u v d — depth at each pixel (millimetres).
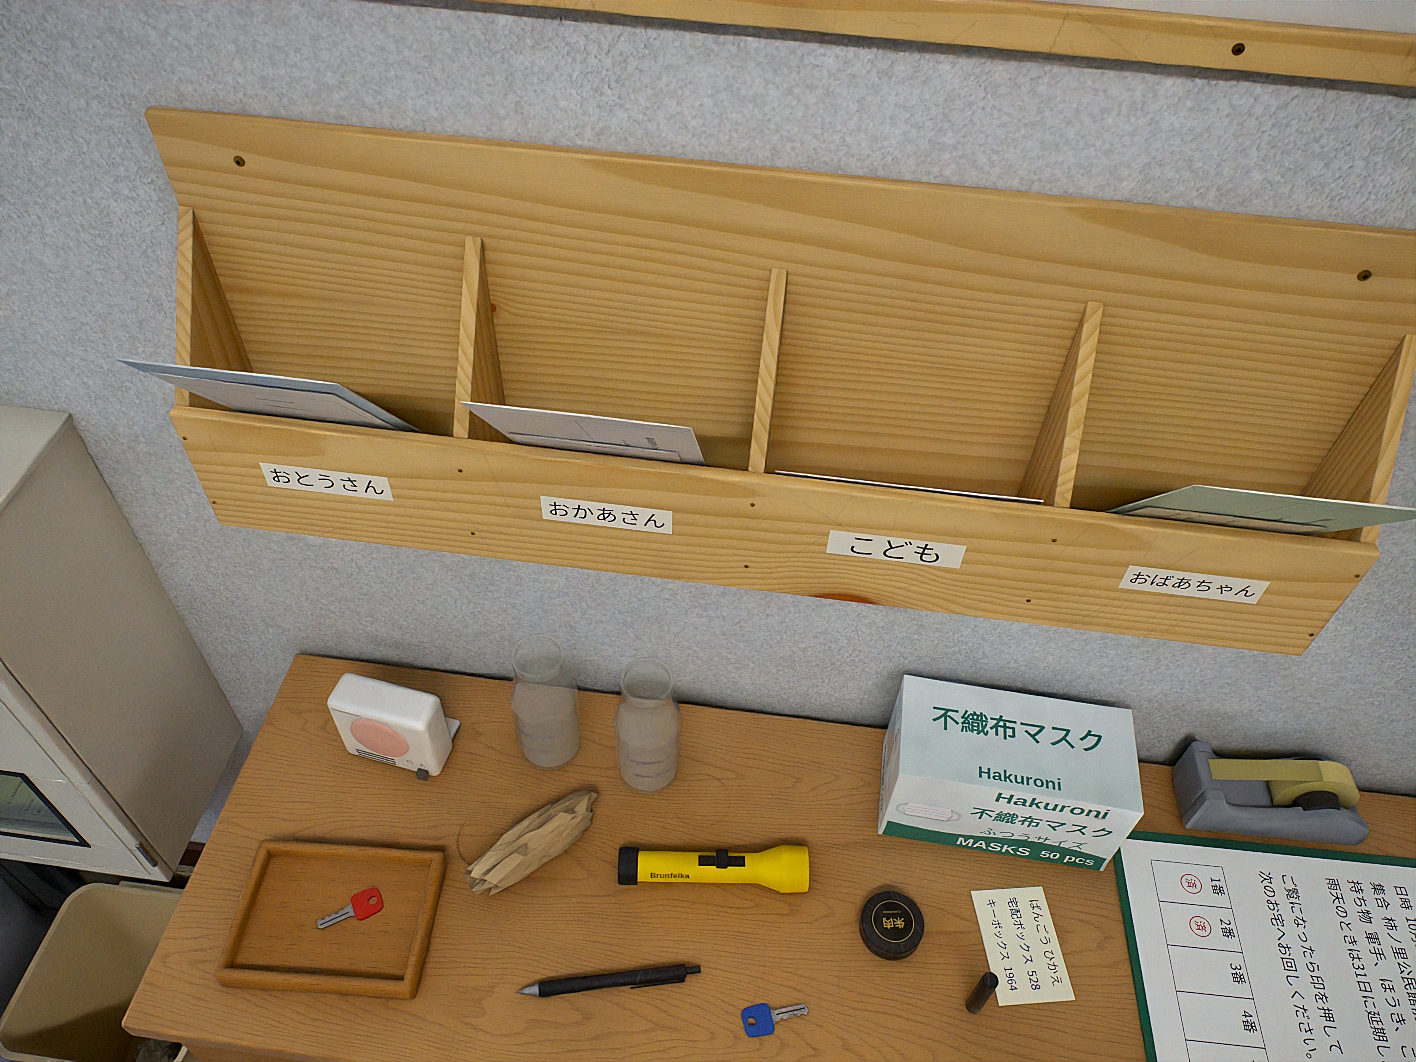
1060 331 636
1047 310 626
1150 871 888
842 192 587
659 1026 798
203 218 654
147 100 610
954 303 631
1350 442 653
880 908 845
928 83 546
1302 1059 794
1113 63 527
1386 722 897
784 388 696
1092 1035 804
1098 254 595
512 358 706
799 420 715
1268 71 506
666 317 665
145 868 1028
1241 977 832
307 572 933
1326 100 527
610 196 607
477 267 642
